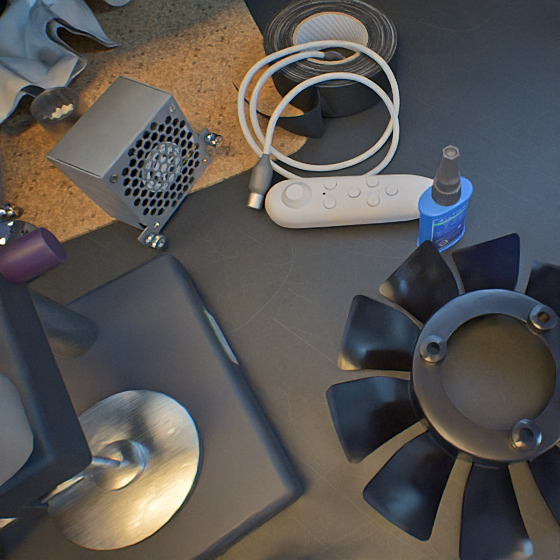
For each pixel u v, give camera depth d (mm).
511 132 435
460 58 473
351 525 302
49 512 270
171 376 308
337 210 374
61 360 312
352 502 308
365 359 341
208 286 369
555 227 394
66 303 361
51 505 271
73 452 207
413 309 357
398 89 455
